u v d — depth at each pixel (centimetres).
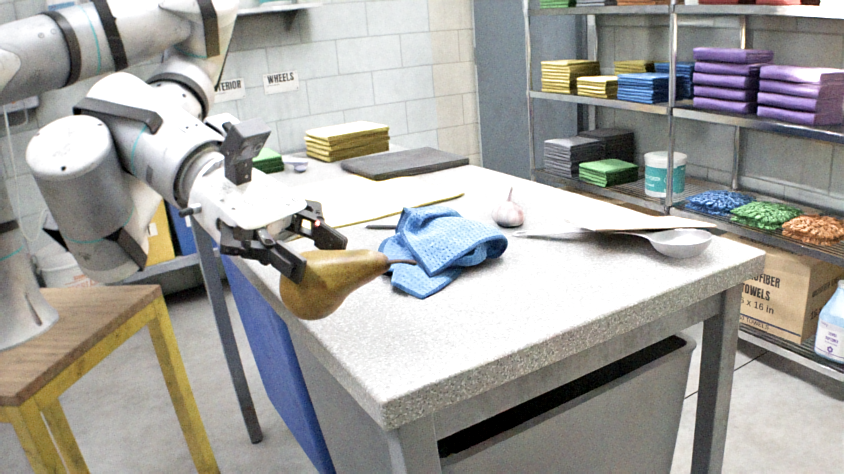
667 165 241.2
